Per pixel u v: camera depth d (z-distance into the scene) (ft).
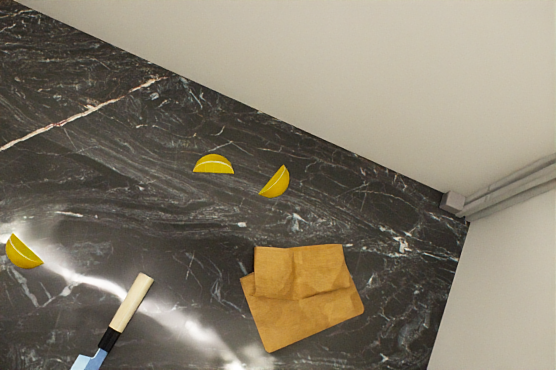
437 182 2.872
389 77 2.160
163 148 2.803
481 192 2.714
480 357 2.249
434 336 2.741
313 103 2.615
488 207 2.706
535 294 2.059
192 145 2.830
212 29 2.363
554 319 1.884
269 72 2.509
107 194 2.697
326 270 2.638
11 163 2.670
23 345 2.458
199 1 2.205
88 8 2.644
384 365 2.666
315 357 2.629
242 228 2.749
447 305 2.773
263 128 2.913
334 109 2.586
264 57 2.404
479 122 2.198
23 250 2.529
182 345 2.556
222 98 2.926
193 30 2.436
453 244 2.891
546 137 2.109
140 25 2.591
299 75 2.426
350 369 2.638
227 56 2.529
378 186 2.919
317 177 2.882
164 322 2.572
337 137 2.855
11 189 2.637
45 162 2.696
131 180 2.734
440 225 2.909
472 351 2.333
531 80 1.841
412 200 2.925
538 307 2.005
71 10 2.737
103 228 2.650
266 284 2.542
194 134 2.848
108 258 2.615
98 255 2.612
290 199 2.827
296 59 2.313
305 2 1.941
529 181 2.280
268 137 2.903
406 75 2.102
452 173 2.707
